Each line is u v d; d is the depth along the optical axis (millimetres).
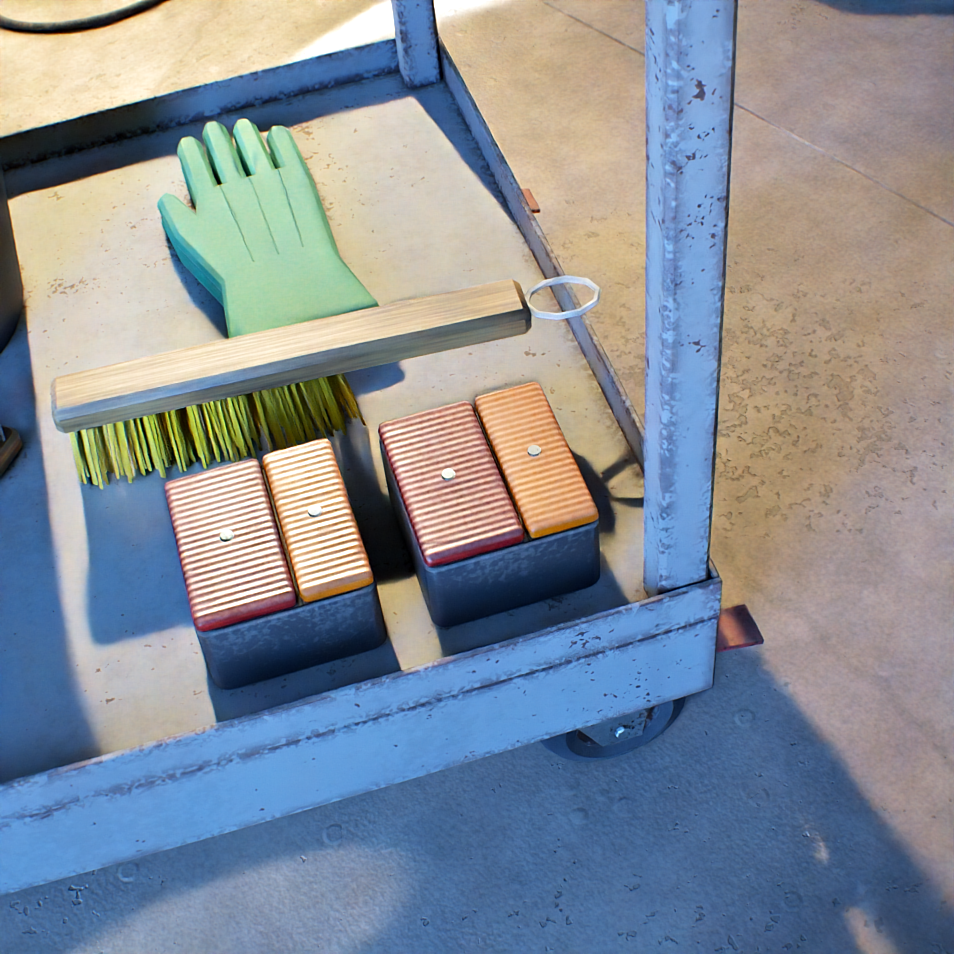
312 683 821
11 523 908
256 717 774
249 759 798
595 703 857
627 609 802
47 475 931
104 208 1098
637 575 853
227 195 1049
